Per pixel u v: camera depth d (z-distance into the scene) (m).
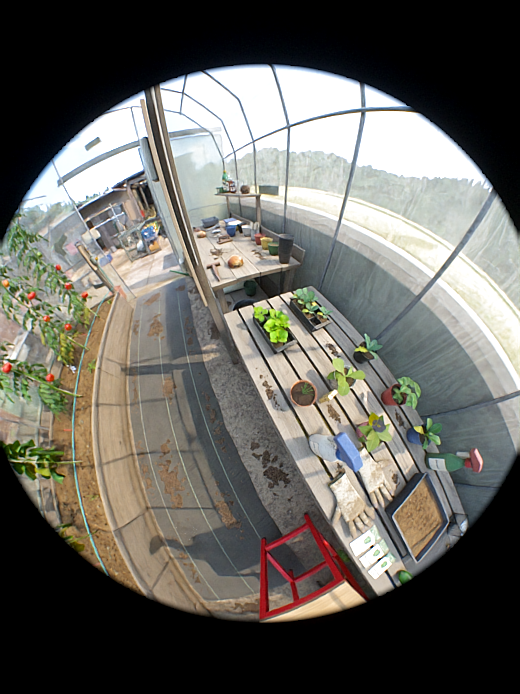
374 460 0.356
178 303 1.812
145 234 2.531
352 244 0.601
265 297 1.537
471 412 0.251
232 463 0.892
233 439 0.993
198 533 0.557
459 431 0.296
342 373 0.474
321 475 0.350
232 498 0.744
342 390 0.435
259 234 0.986
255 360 0.577
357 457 0.206
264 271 0.788
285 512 0.684
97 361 0.903
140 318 1.692
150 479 0.752
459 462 0.172
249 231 1.085
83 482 0.399
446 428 0.364
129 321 1.638
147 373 1.268
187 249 0.423
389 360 0.663
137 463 0.808
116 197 2.962
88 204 2.222
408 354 0.541
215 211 1.780
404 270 0.421
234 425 1.052
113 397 0.950
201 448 0.942
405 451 0.348
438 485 0.228
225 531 0.589
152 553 0.320
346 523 0.245
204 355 1.388
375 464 0.332
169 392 1.174
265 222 1.209
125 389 1.156
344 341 0.622
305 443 0.411
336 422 0.442
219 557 0.449
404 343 0.548
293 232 0.956
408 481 0.281
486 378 0.198
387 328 0.542
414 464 0.311
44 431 0.457
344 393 0.429
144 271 2.471
